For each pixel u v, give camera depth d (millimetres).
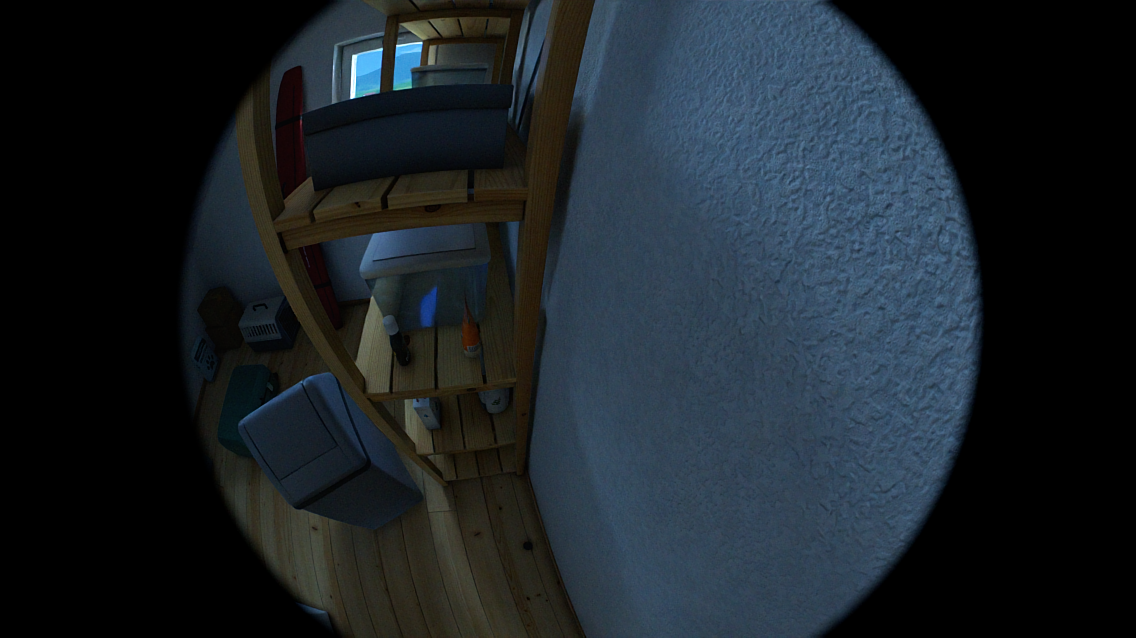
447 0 331
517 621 695
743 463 126
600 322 292
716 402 148
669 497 193
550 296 467
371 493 669
